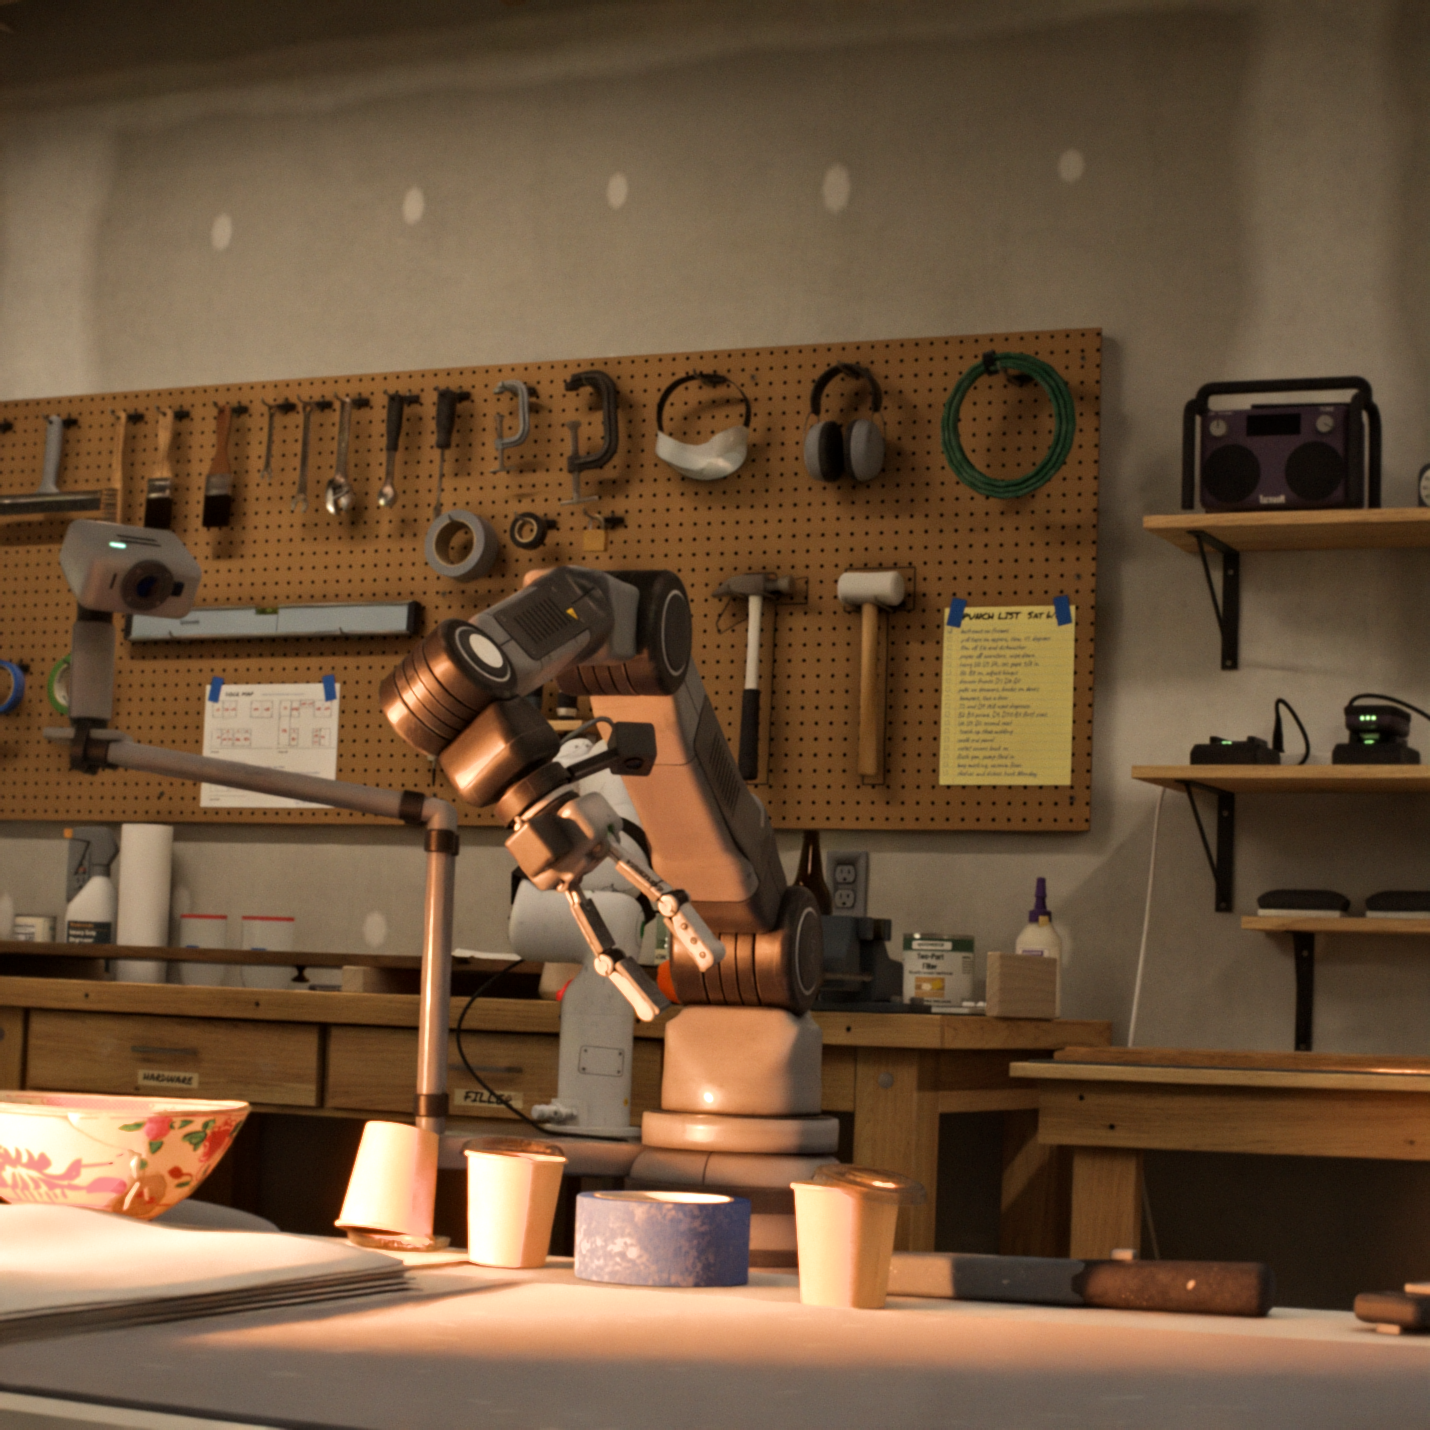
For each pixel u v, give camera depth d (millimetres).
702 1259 1699
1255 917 4396
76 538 2177
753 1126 2130
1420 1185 4375
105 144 5559
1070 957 4633
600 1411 1131
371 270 5282
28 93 5651
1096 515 4657
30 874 5469
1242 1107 3910
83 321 5538
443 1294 1556
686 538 4946
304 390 5286
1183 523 4373
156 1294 1366
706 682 4907
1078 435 4681
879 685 4780
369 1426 1063
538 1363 1275
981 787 4693
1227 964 4529
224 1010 4375
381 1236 1853
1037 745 4660
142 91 5535
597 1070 3840
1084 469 4672
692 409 4964
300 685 5229
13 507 5465
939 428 4779
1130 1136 3970
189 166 5472
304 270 5342
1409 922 4300
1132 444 4669
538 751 1647
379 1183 1810
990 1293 1663
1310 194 4585
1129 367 4683
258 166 5407
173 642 5352
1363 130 4558
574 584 1824
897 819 4746
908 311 4847
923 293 4839
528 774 1647
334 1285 1538
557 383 5075
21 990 4532
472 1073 3847
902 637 4772
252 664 5277
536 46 5185
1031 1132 4527
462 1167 2204
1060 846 4657
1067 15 4779
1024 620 4688
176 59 5510
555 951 3875
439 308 5216
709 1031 2175
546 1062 4184
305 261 5343
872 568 4804
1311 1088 3875
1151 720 4614
